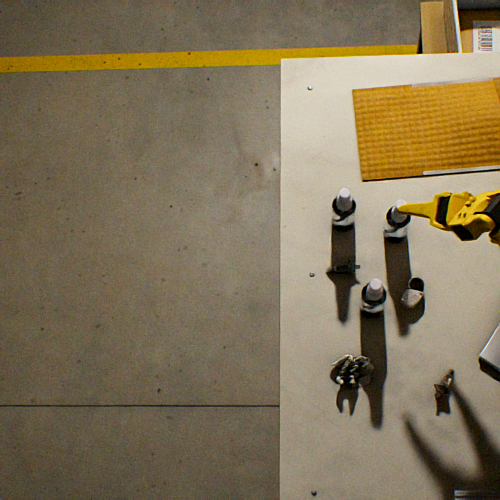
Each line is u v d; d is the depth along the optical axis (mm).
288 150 1482
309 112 1503
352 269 1388
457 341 1353
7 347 2354
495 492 1225
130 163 2504
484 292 1375
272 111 2522
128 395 2285
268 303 2336
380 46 2563
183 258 2397
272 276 2359
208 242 2406
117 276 2395
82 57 2633
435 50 2158
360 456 1308
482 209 1136
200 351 2308
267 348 2296
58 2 2705
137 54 2621
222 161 2483
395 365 1349
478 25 2130
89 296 2383
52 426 2274
